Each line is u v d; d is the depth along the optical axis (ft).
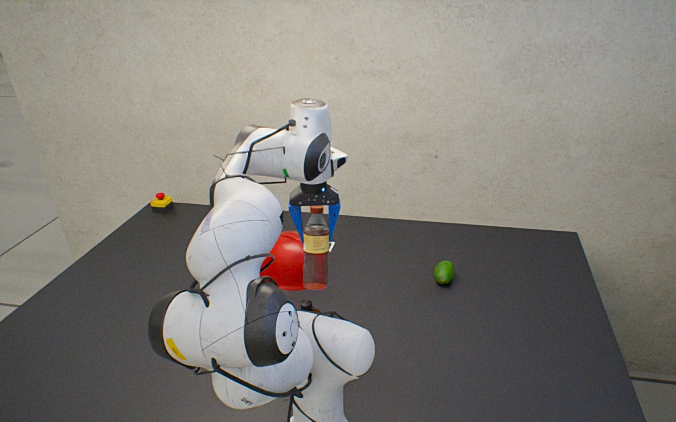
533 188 6.757
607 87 5.987
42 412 4.170
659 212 6.568
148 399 4.257
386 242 6.411
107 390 4.361
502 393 4.187
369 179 7.184
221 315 2.135
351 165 7.138
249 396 2.328
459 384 4.290
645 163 6.311
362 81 6.542
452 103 6.442
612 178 6.482
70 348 4.851
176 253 6.345
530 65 6.043
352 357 3.011
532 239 6.352
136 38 6.892
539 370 4.399
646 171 6.355
